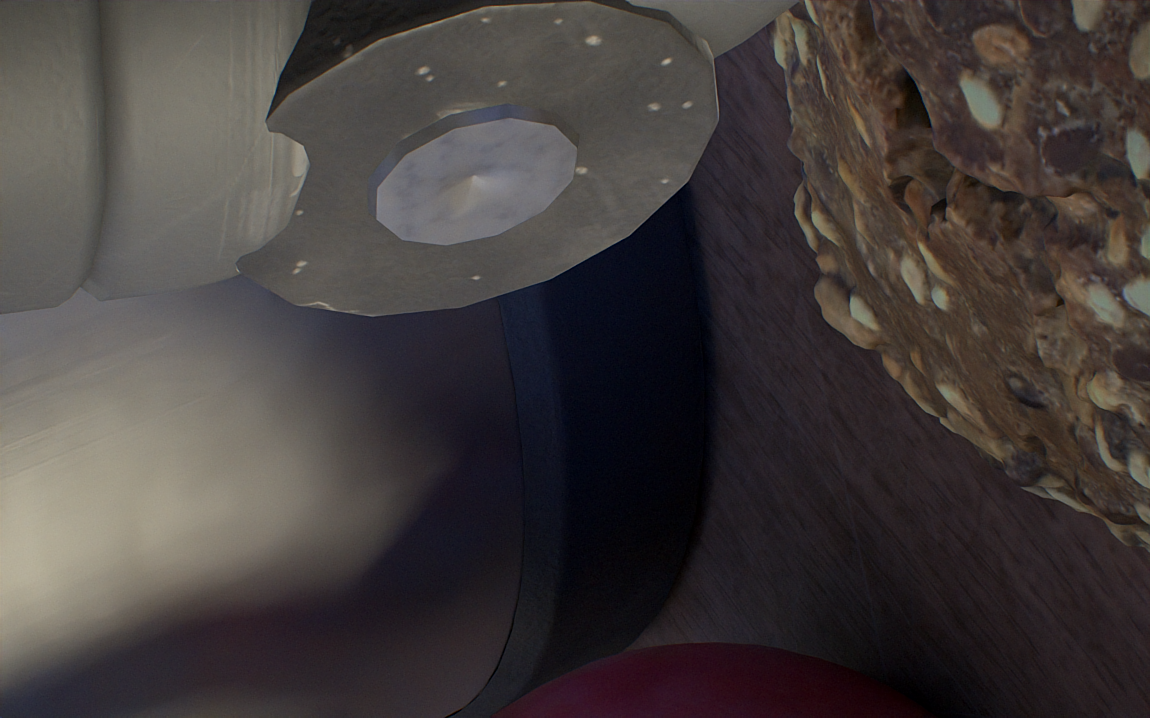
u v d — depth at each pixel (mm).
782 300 263
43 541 237
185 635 252
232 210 89
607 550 284
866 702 252
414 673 283
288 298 97
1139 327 157
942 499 251
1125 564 229
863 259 194
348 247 95
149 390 240
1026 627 247
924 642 264
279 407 249
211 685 258
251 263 94
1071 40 147
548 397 266
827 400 262
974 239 166
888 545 263
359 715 283
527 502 274
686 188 271
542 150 92
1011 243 163
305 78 85
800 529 277
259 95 86
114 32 83
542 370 264
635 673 252
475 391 262
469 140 90
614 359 268
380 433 257
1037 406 177
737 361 275
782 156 253
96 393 237
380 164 91
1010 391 179
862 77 167
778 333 266
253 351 246
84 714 249
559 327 263
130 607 246
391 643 274
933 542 255
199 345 243
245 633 257
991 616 251
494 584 280
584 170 95
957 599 255
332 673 271
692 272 272
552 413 267
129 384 239
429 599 273
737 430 281
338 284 97
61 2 82
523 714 252
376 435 257
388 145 90
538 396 266
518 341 263
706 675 250
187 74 84
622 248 265
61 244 88
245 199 89
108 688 249
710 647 260
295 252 94
